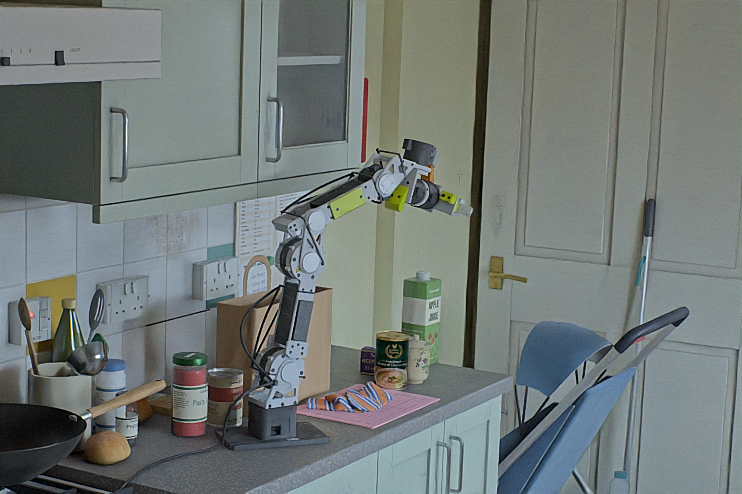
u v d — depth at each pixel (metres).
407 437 3.333
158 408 3.312
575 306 4.576
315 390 3.509
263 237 3.814
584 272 4.550
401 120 4.253
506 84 4.581
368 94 4.201
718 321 4.394
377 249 4.325
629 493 4.589
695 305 4.417
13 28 2.372
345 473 3.170
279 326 3.154
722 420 4.431
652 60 4.380
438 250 4.530
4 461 2.656
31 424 2.931
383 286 4.329
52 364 3.084
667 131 4.392
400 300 4.365
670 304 4.449
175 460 2.993
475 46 4.587
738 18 4.264
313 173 3.421
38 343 3.167
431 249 4.491
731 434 4.430
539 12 4.512
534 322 4.640
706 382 4.437
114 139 2.823
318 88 3.606
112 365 3.107
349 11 3.482
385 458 3.311
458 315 4.691
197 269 3.582
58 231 3.181
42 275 3.154
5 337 3.081
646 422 4.531
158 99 2.933
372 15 4.172
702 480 4.480
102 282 3.313
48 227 3.153
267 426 3.111
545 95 4.537
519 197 4.621
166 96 2.953
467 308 4.873
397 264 4.326
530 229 4.612
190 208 3.045
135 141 2.888
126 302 3.343
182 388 3.129
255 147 3.214
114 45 2.579
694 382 4.452
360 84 3.548
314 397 3.498
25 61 2.402
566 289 4.582
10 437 2.917
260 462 3.000
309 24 3.598
